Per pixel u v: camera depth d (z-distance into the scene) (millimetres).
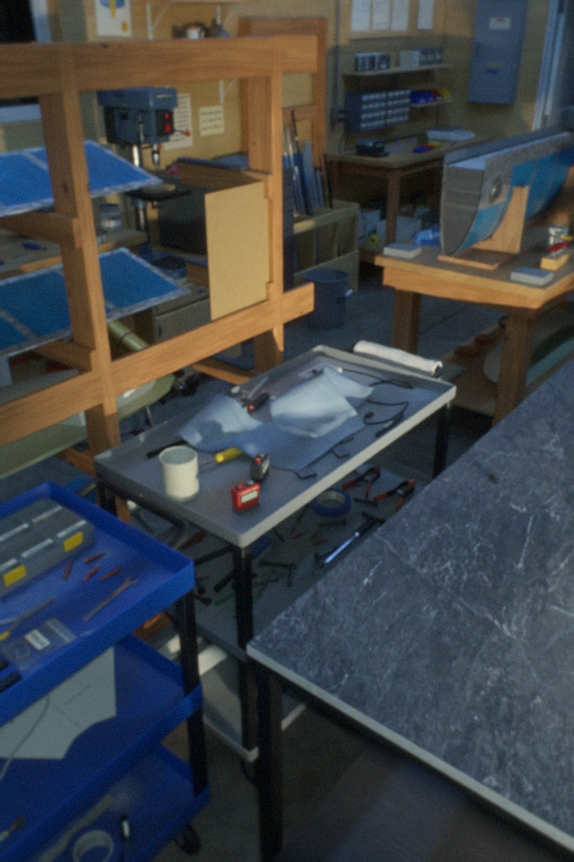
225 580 1902
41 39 3621
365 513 2166
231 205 1979
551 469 1809
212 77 1774
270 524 1583
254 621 1798
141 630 2189
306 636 1326
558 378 2261
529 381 3566
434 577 1463
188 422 1911
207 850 1821
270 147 2014
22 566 1440
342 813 1657
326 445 1864
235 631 1769
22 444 1922
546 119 6018
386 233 5346
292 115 4884
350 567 1491
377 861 1563
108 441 1868
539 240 3377
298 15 4781
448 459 3418
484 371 3627
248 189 2010
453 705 1192
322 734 2114
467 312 5106
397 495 2255
